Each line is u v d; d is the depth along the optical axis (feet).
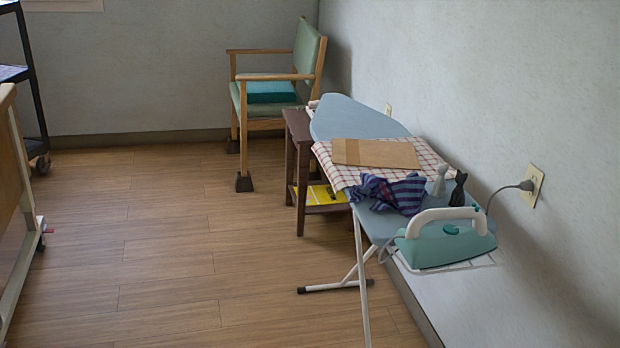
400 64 7.706
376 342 7.382
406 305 8.065
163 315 7.633
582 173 4.322
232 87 11.188
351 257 9.052
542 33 4.676
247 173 10.881
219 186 10.931
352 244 9.383
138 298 7.915
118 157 11.832
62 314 7.552
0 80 9.426
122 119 12.057
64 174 11.047
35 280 8.149
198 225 9.662
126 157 11.851
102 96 11.701
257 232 9.561
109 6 10.845
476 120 5.822
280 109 10.350
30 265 8.452
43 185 10.620
